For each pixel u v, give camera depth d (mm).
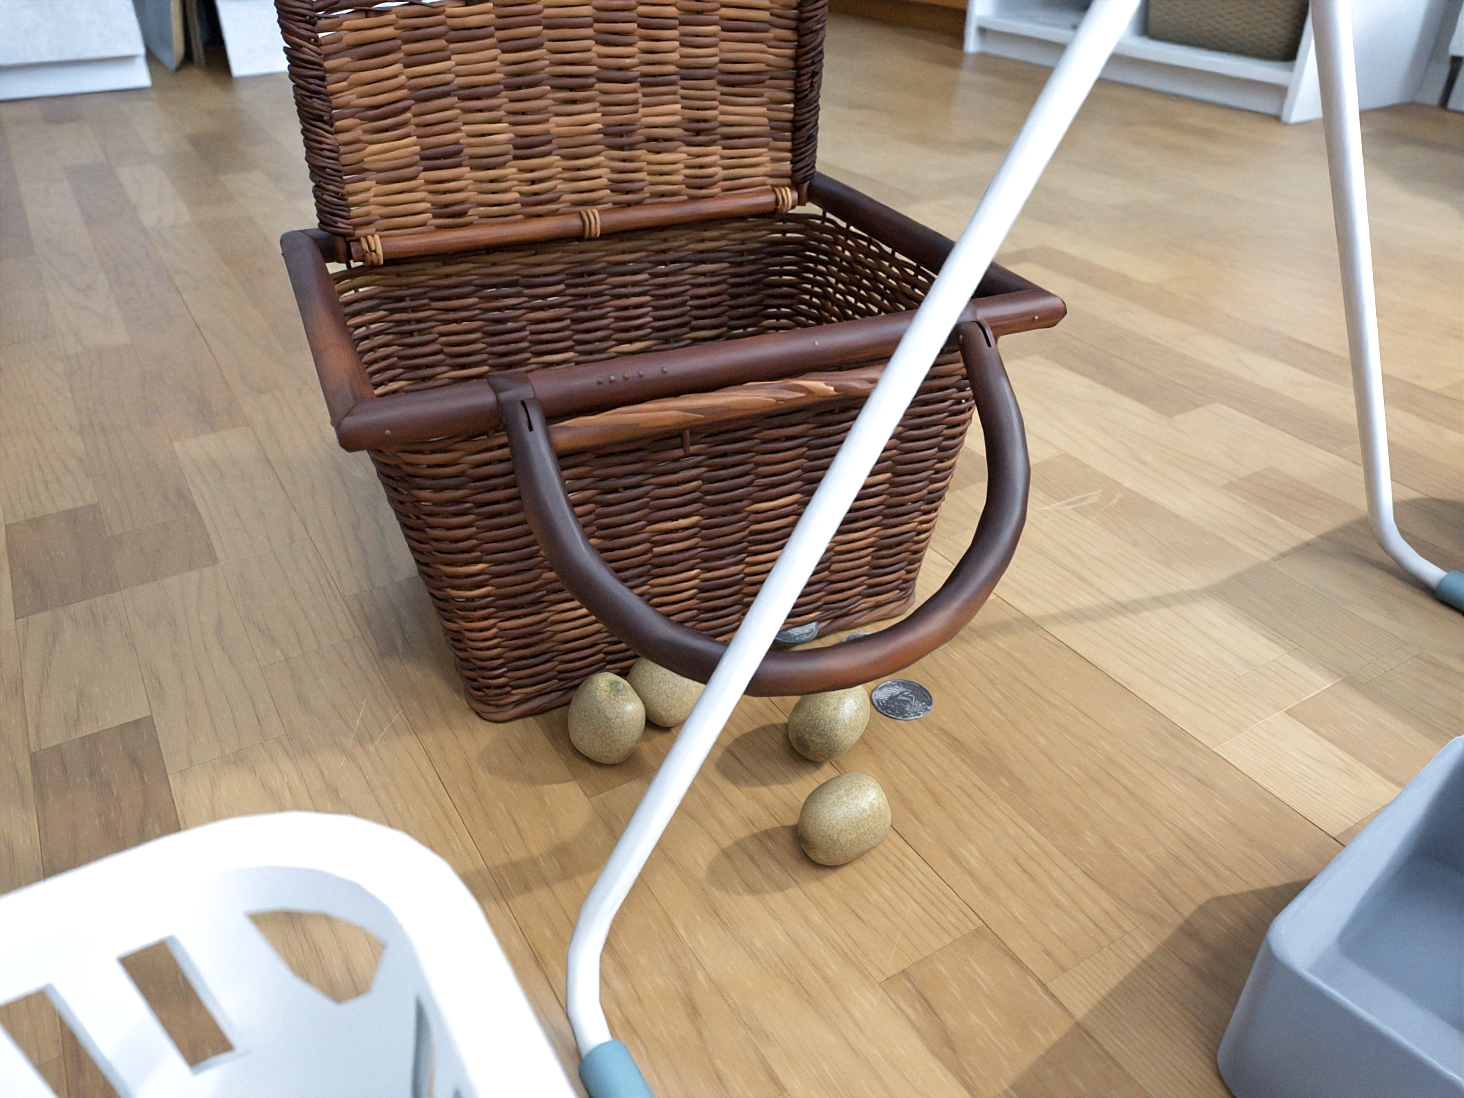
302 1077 330
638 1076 459
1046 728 665
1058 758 644
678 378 549
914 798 617
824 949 534
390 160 696
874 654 526
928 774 633
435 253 732
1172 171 1739
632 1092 450
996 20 2544
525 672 648
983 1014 505
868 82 2335
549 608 627
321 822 309
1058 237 1459
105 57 2211
